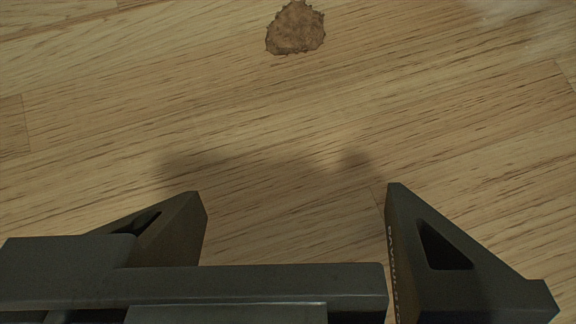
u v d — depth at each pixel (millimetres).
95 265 78
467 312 89
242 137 222
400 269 111
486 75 238
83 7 248
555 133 227
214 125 224
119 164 216
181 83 232
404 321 109
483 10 253
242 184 213
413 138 224
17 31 241
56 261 80
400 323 115
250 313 70
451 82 236
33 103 226
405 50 243
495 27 249
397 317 117
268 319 69
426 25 249
